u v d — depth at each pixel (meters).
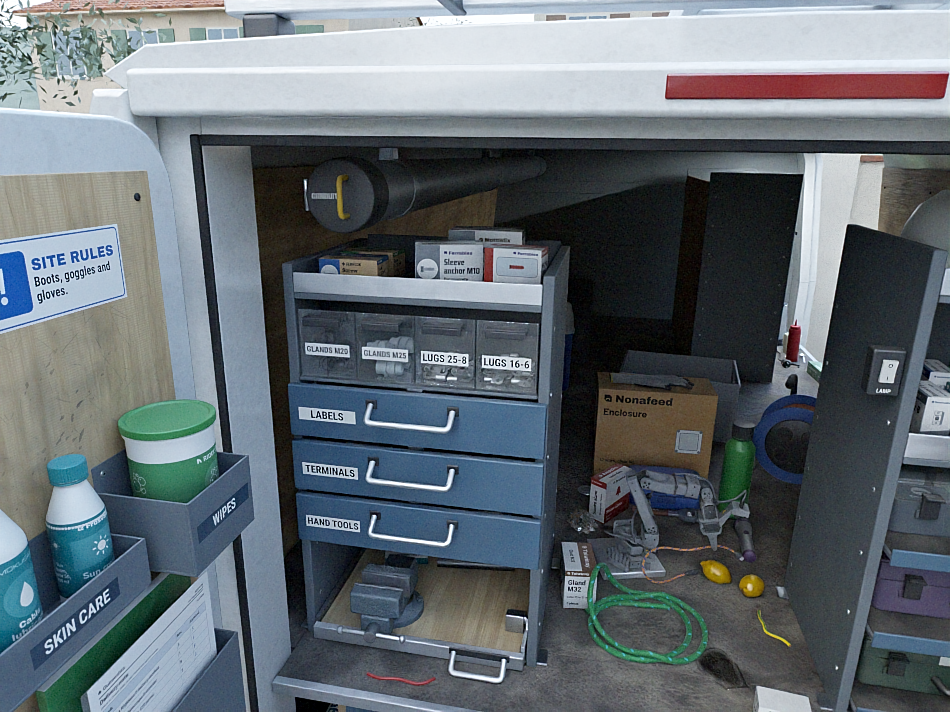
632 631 1.400
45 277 0.664
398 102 0.797
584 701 1.220
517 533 1.201
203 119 0.920
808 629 1.362
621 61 0.754
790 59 0.721
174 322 0.880
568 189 3.963
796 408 1.921
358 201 1.065
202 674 0.863
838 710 1.191
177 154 0.943
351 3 0.985
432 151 2.466
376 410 1.187
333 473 1.243
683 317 3.342
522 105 0.770
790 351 3.240
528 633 1.278
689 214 3.400
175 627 0.809
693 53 0.738
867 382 1.034
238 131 0.915
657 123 0.806
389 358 1.175
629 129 0.815
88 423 0.735
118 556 0.741
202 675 0.861
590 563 1.462
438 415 1.165
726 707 1.211
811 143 0.773
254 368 1.117
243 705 0.971
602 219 3.979
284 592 1.289
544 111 0.768
